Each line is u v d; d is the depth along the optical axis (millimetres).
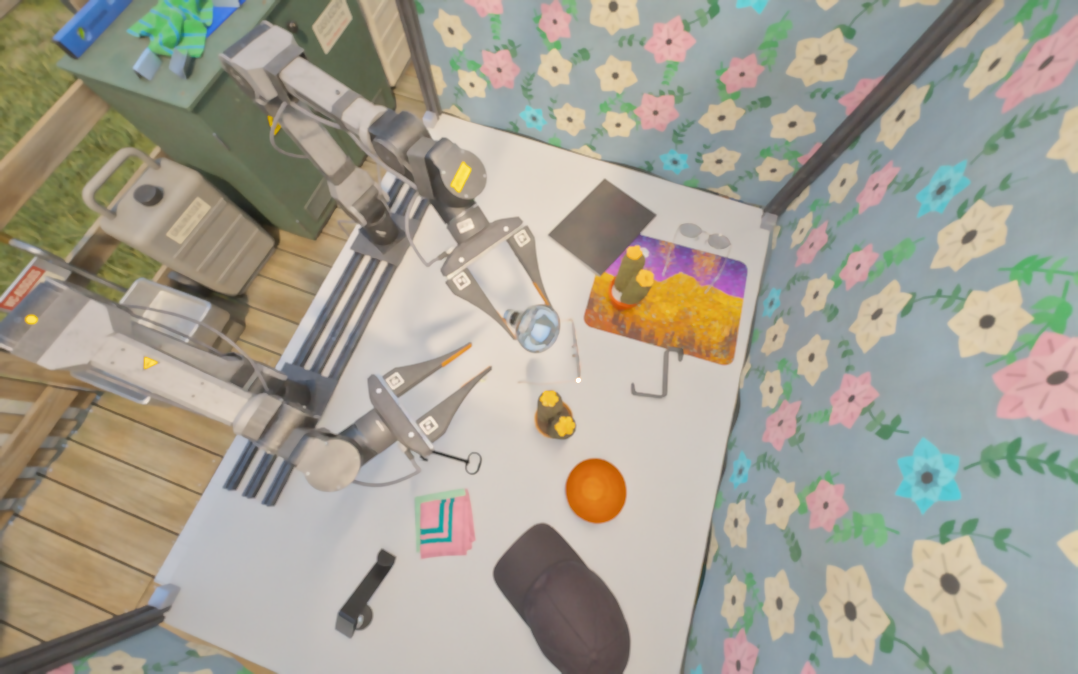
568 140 1030
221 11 1227
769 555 595
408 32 864
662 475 816
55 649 556
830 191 790
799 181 868
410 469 812
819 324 673
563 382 870
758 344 871
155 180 1349
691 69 770
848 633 430
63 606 1390
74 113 1246
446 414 550
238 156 1325
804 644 484
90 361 459
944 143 535
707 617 699
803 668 472
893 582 396
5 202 1171
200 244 1471
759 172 924
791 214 923
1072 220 352
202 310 1584
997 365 377
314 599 741
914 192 553
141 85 1140
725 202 1016
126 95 1202
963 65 549
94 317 434
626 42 761
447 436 832
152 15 1214
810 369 651
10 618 1377
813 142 819
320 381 836
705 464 824
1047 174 388
